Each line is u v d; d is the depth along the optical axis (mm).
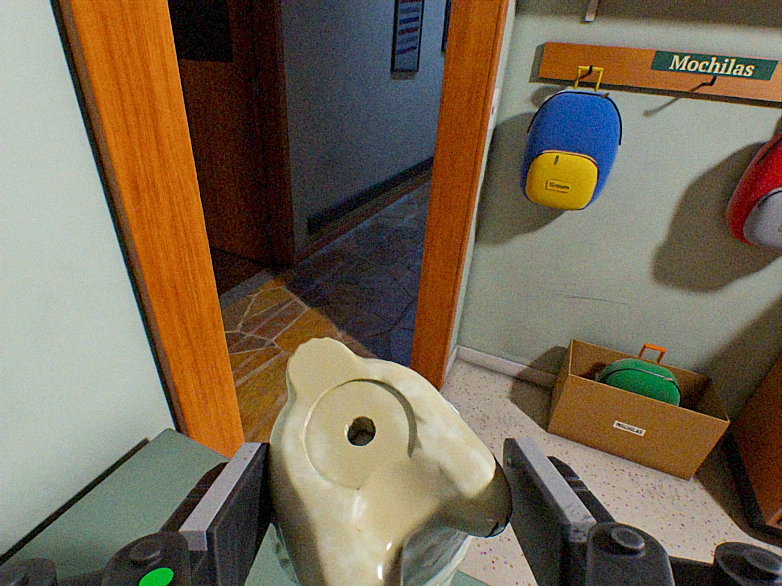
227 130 2270
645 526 1245
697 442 1320
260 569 239
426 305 1539
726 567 60
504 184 1477
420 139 4189
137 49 236
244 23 1936
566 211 1431
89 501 266
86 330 265
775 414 1275
